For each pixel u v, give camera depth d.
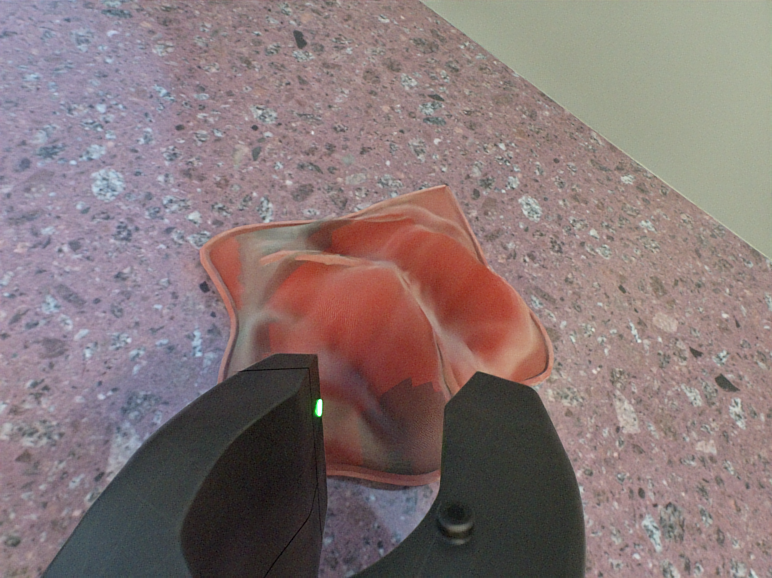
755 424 0.276
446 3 0.363
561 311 0.277
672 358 0.282
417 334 0.196
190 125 0.269
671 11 0.287
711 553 0.235
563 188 0.322
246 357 0.196
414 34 0.354
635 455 0.248
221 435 0.102
